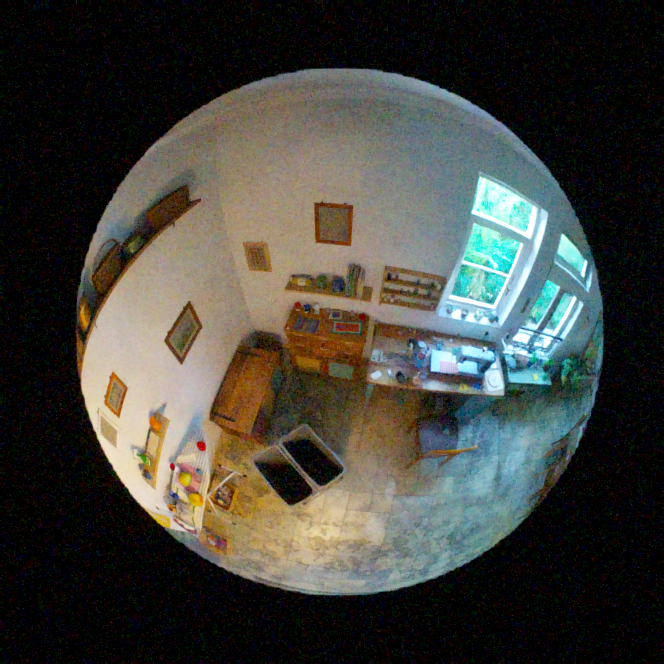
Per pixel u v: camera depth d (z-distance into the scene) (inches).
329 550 63.45
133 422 40.07
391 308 95.59
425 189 56.88
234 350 104.11
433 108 31.91
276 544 63.36
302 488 80.72
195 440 62.37
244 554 54.31
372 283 88.13
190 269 64.37
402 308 94.40
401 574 47.58
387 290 86.61
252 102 33.69
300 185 63.14
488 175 45.49
